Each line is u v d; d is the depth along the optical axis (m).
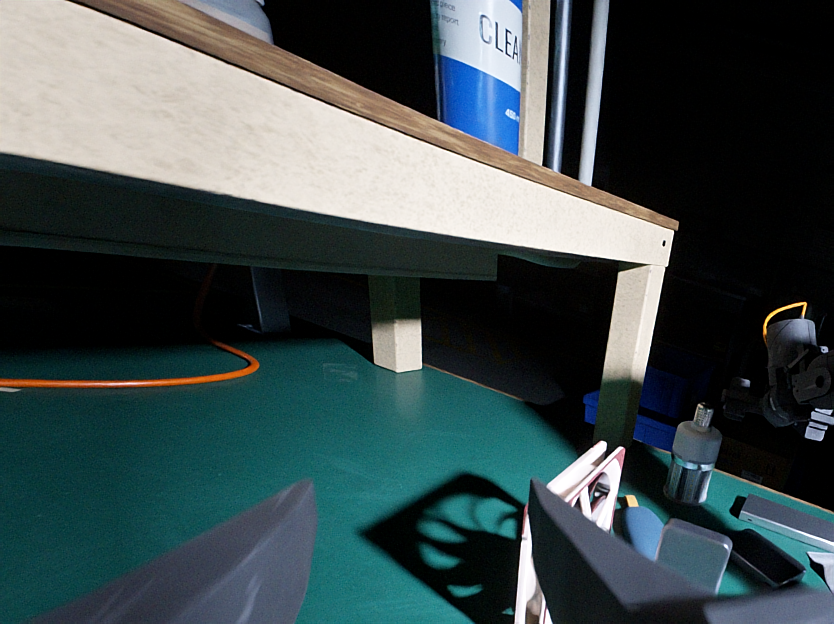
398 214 0.284
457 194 0.317
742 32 3.767
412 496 0.520
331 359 0.780
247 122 0.214
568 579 0.094
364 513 0.476
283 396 0.636
